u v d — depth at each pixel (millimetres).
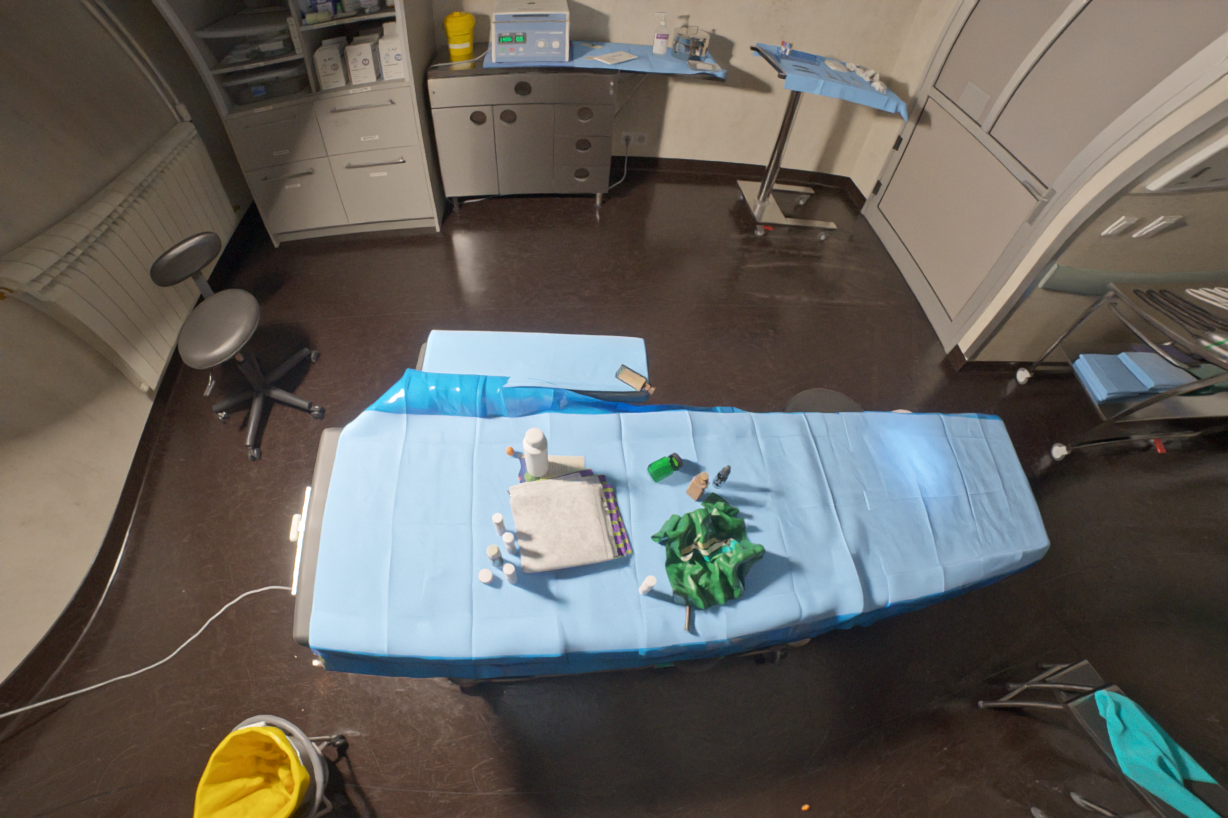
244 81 1694
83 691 1208
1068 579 1708
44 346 1246
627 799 1273
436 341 1151
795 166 3121
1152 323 1543
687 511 1046
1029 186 1606
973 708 1410
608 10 2181
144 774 1127
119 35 1514
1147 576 1736
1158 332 2210
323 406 1958
